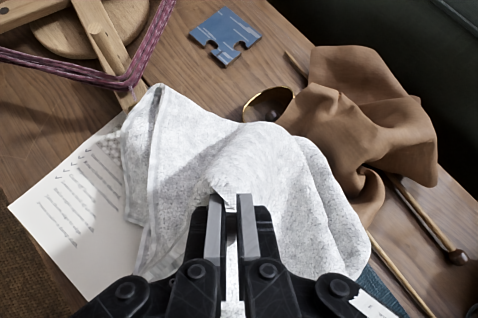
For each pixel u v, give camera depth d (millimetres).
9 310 925
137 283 75
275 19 386
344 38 452
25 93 338
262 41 374
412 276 290
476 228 307
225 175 118
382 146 233
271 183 176
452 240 302
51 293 947
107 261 282
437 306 281
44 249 283
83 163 313
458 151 410
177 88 348
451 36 315
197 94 346
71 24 349
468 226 308
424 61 356
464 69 322
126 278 77
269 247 93
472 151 388
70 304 270
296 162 255
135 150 257
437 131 418
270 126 235
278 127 246
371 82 315
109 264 281
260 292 73
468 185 438
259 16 386
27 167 310
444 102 372
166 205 237
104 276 277
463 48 313
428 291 286
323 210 233
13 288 947
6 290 944
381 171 324
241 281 90
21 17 319
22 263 972
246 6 391
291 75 359
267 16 387
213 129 287
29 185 304
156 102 263
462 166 422
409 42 355
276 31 380
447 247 291
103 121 330
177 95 261
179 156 257
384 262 293
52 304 937
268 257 90
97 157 314
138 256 231
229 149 171
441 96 370
